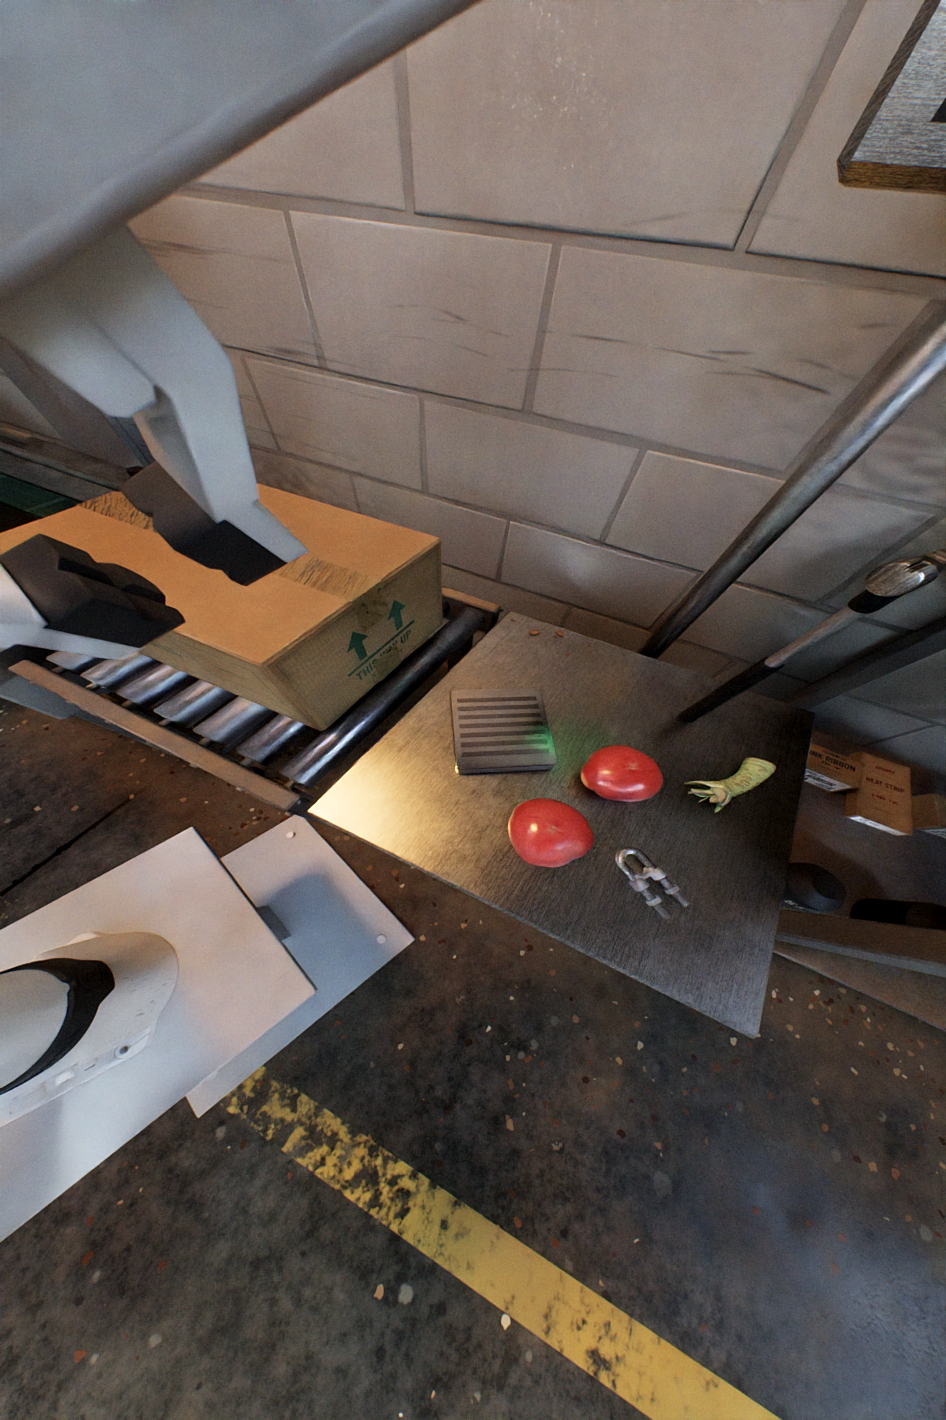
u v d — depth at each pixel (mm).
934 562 265
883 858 740
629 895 401
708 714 549
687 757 505
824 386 464
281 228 557
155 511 57
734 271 420
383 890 906
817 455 352
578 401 584
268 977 483
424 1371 545
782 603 720
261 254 595
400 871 932
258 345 724
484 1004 791
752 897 407
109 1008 398
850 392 460
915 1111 734
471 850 418
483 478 763
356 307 602
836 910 680
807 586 674
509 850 421
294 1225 613
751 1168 678
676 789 476
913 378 288
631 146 381
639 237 427
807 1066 764
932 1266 626
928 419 451
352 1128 678
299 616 366
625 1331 573
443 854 414
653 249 431
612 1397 541
